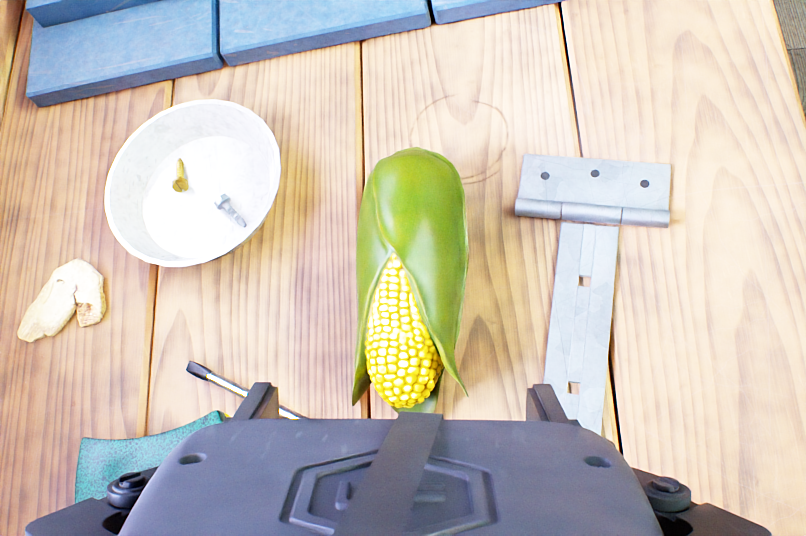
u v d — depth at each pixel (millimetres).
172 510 142
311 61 526
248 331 465
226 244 483
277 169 470
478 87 498
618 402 418
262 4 527
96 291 484
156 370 466
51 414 468
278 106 517
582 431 178
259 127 486
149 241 488
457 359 439
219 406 451
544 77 493
